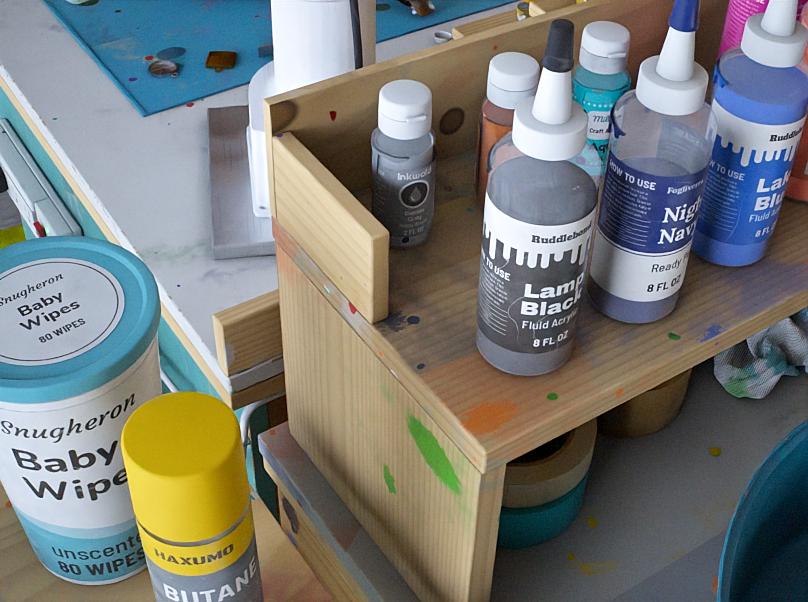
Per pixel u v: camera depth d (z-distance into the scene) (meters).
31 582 0.644
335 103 0.667
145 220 0.954
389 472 0.695
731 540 0.660
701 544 0.781
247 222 0.938
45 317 0.551
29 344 0.537
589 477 0.817
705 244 0.685
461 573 0.661
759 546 0.735
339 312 0.666
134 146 1.027
